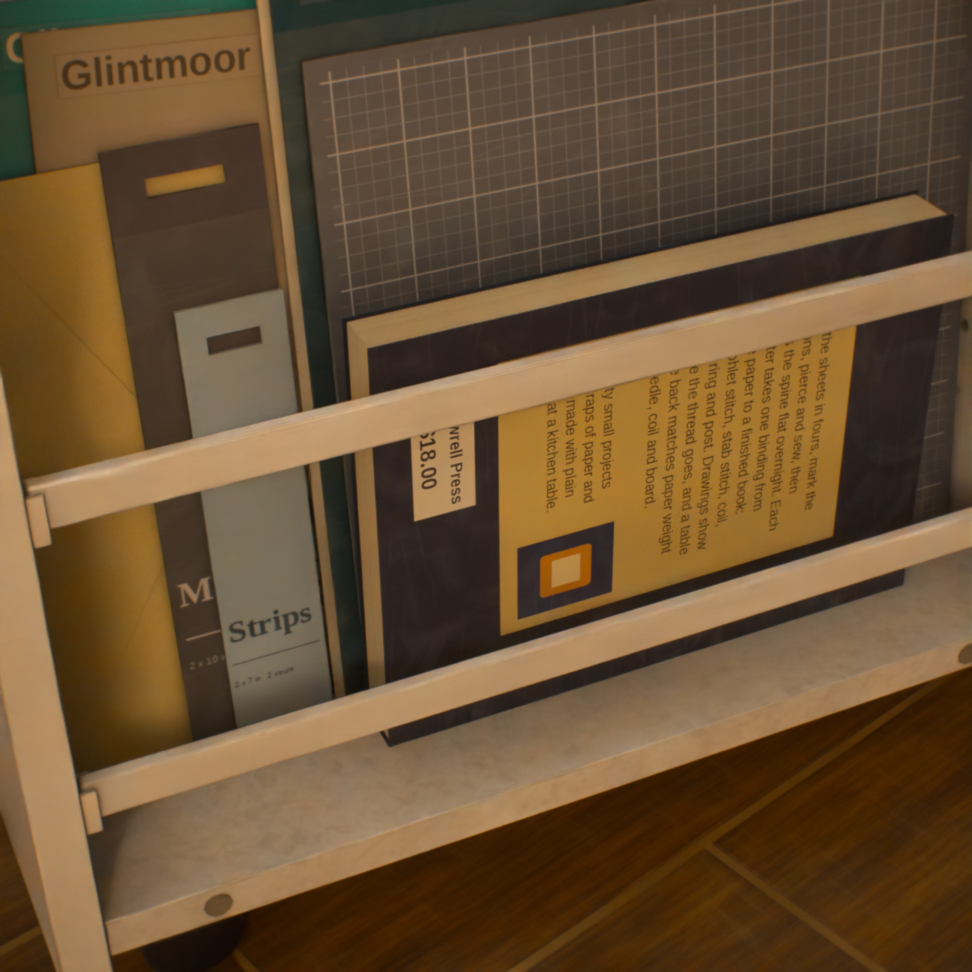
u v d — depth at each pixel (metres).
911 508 0.784
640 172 0.693
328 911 0.788
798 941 0.770
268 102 0.624
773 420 0.722
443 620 0.701
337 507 0.701
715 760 0.865
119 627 0.685
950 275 0.666
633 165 0.690
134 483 0.562
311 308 0.661
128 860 0.673
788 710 0.749
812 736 0.878
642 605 0.743
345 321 0.642
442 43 0.638
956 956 0.761
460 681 0.664
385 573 0.677
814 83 0.709
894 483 0.771
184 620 0.692
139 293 0.632
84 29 0.589
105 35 0.593
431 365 0.638
